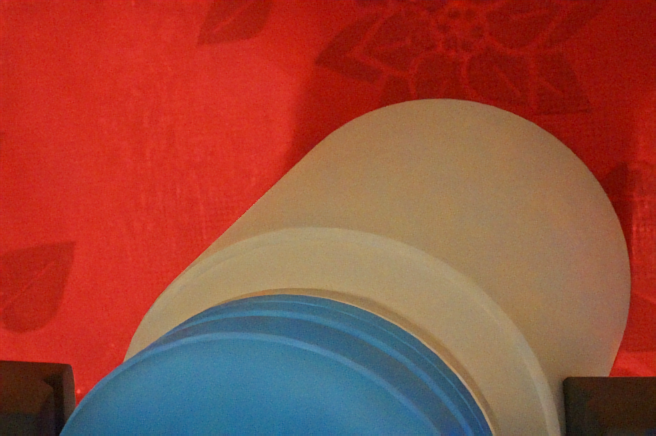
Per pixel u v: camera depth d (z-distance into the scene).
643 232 0.185
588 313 0.138
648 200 0.184
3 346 0.216
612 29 0.181
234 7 0.195
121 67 0.201
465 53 0.187
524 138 0.172
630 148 0.184
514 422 0.109
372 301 0.108
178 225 0.204
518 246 0.127
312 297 0.101
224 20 0.196
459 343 0.108
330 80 0.193
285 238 0.114
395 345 0.096
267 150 0.198
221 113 0.198
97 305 0.210
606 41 0.182
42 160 0.208
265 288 0.111
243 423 0.087
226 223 0.201
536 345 0.111
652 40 0.180
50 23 0.203
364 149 0.150
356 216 0.116
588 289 0.142
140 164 0.203
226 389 0.088
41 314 0.213
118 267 0.208
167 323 0.117
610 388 0.110
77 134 0.205
